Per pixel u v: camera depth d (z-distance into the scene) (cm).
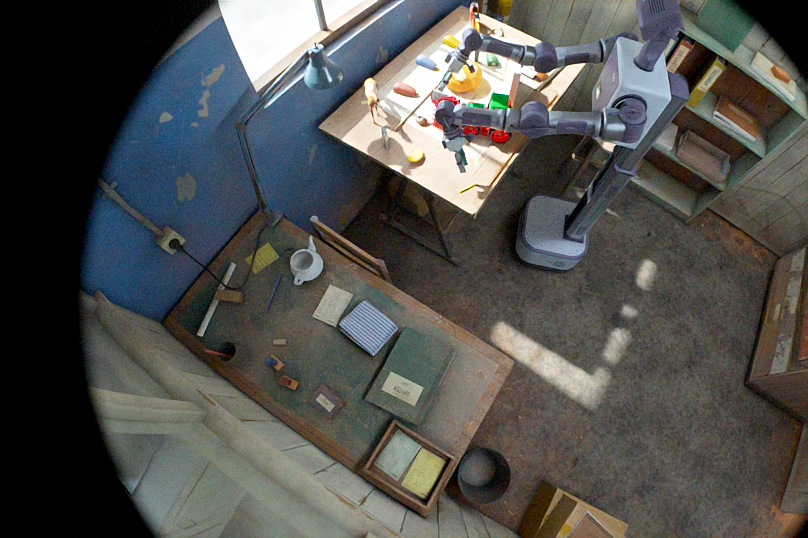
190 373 101.3
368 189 228.5
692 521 195.2
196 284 132.0
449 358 132.0
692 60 188.7
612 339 226.5
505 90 158.5
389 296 139.9
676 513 195.9
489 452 196.3
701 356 230.2
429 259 229.4
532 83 166.5
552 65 131.7
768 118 188.4
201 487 117.5
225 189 126.3
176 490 99.9
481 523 160.3
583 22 205.9
